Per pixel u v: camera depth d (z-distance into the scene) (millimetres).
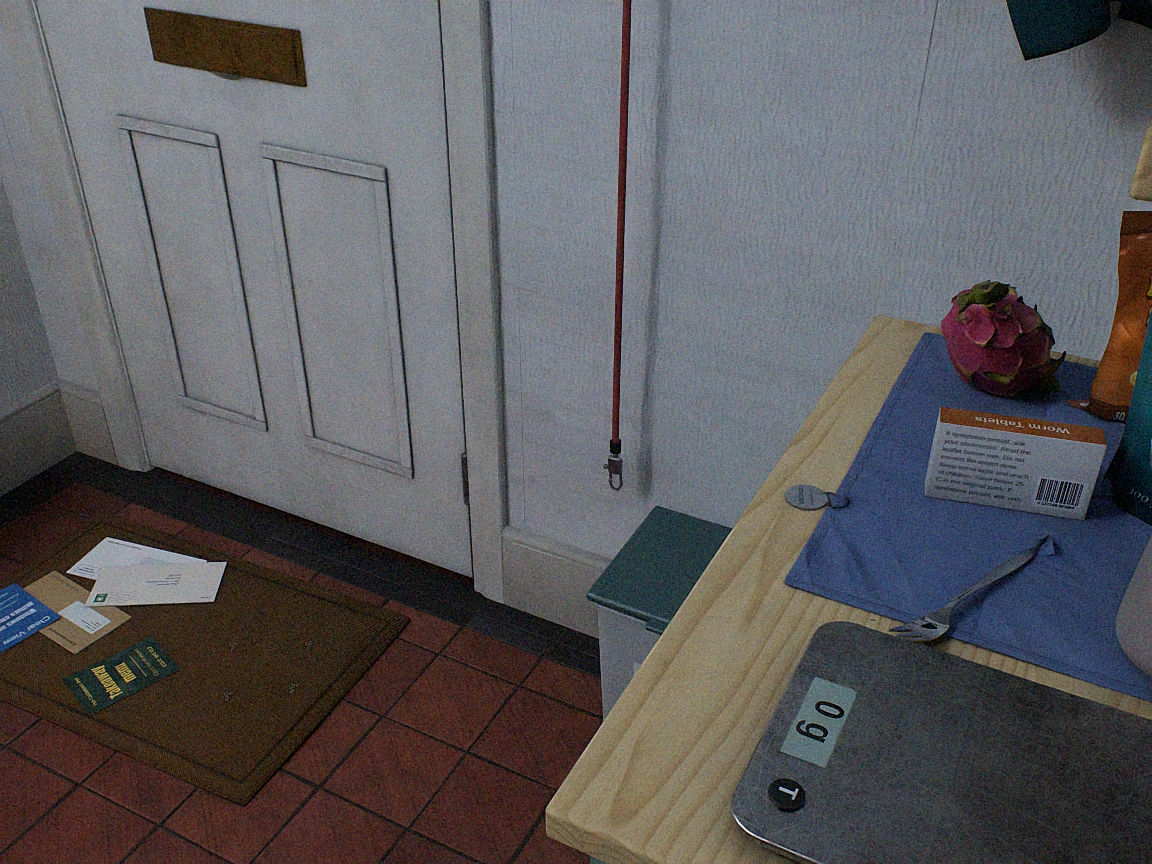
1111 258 1241
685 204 1453
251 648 1867
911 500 788
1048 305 1297
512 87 1492
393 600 1986
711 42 1336
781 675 644
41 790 1630
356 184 1699
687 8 1330
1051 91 1190
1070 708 600
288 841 1556
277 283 1883
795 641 668
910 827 535
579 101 1455
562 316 1633
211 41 1691
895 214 1330
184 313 2034
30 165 2036
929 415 887
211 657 1849
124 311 2113
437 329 1763
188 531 2151
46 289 2193
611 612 1486
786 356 1490
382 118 1618
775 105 1335
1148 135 304
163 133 1831
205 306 1998
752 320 1488
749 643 666
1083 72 1168
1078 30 1048
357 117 1638
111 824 1581
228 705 1759
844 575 718
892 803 546
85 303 2128
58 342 2259
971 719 593
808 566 726
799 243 1405
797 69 1303
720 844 547
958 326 867
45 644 1875
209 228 1897
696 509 1688
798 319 1456
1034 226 1263
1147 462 744
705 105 1376
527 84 1479
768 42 1304
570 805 566
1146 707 626
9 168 2068
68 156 1967
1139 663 629
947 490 784
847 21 1252
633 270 1538
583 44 1414
